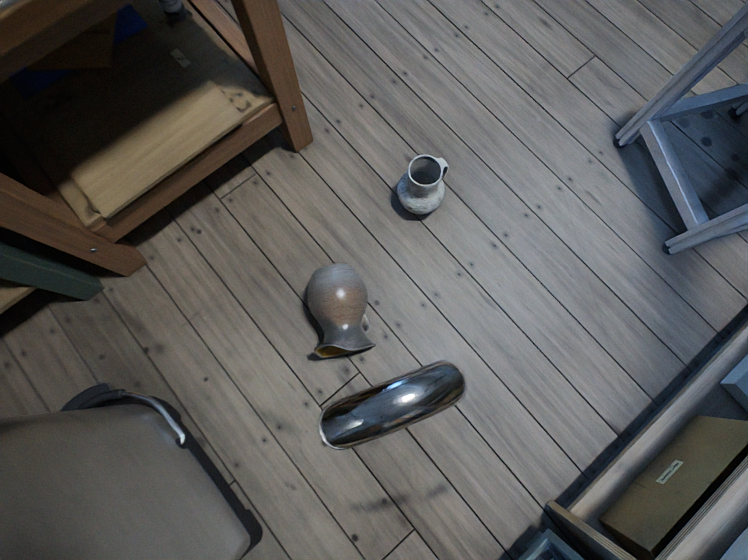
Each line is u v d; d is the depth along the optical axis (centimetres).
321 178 116.9
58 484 58.8
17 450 57.4
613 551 70.0
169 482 81.0
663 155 103.3
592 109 121.9
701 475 77.4
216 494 92.5
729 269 110.7
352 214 114.0
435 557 94.7
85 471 64.9
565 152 118.7
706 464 78.8
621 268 110.6
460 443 100.3
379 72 124.7
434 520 96.4
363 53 126.2
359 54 126.1
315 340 105.9
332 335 93.8
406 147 118.8
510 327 106.9
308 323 106.9
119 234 96.0
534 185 116.2
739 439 77.9
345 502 97.2
